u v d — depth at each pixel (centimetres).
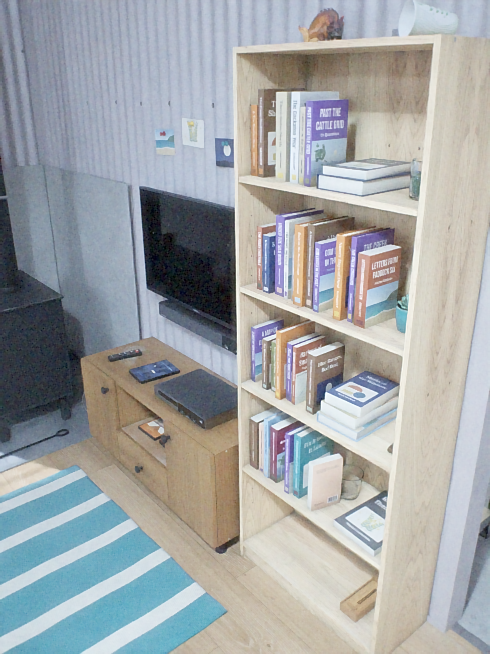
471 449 170.6
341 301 159.3
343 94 171.4
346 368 199.6
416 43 120.0
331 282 166.8
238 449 216.5
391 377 185.1
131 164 279.7
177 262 253.6
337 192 149.8
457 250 142.7
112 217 300.9
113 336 337.1
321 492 191.3
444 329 149.9
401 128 159.4
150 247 268.3
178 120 243.5
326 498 193.2
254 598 212.8
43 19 312.9
